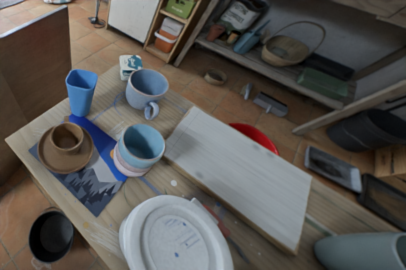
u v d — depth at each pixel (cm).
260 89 158.1
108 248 27.7
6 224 93.1
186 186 33.5
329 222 31.2
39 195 101.6
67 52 86.7
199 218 19.5
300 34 134.5
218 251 18.0
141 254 17.6
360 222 31.4
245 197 31.3
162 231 19.0
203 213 19.6
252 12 129.6
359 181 111.2
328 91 110.3
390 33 108.5
